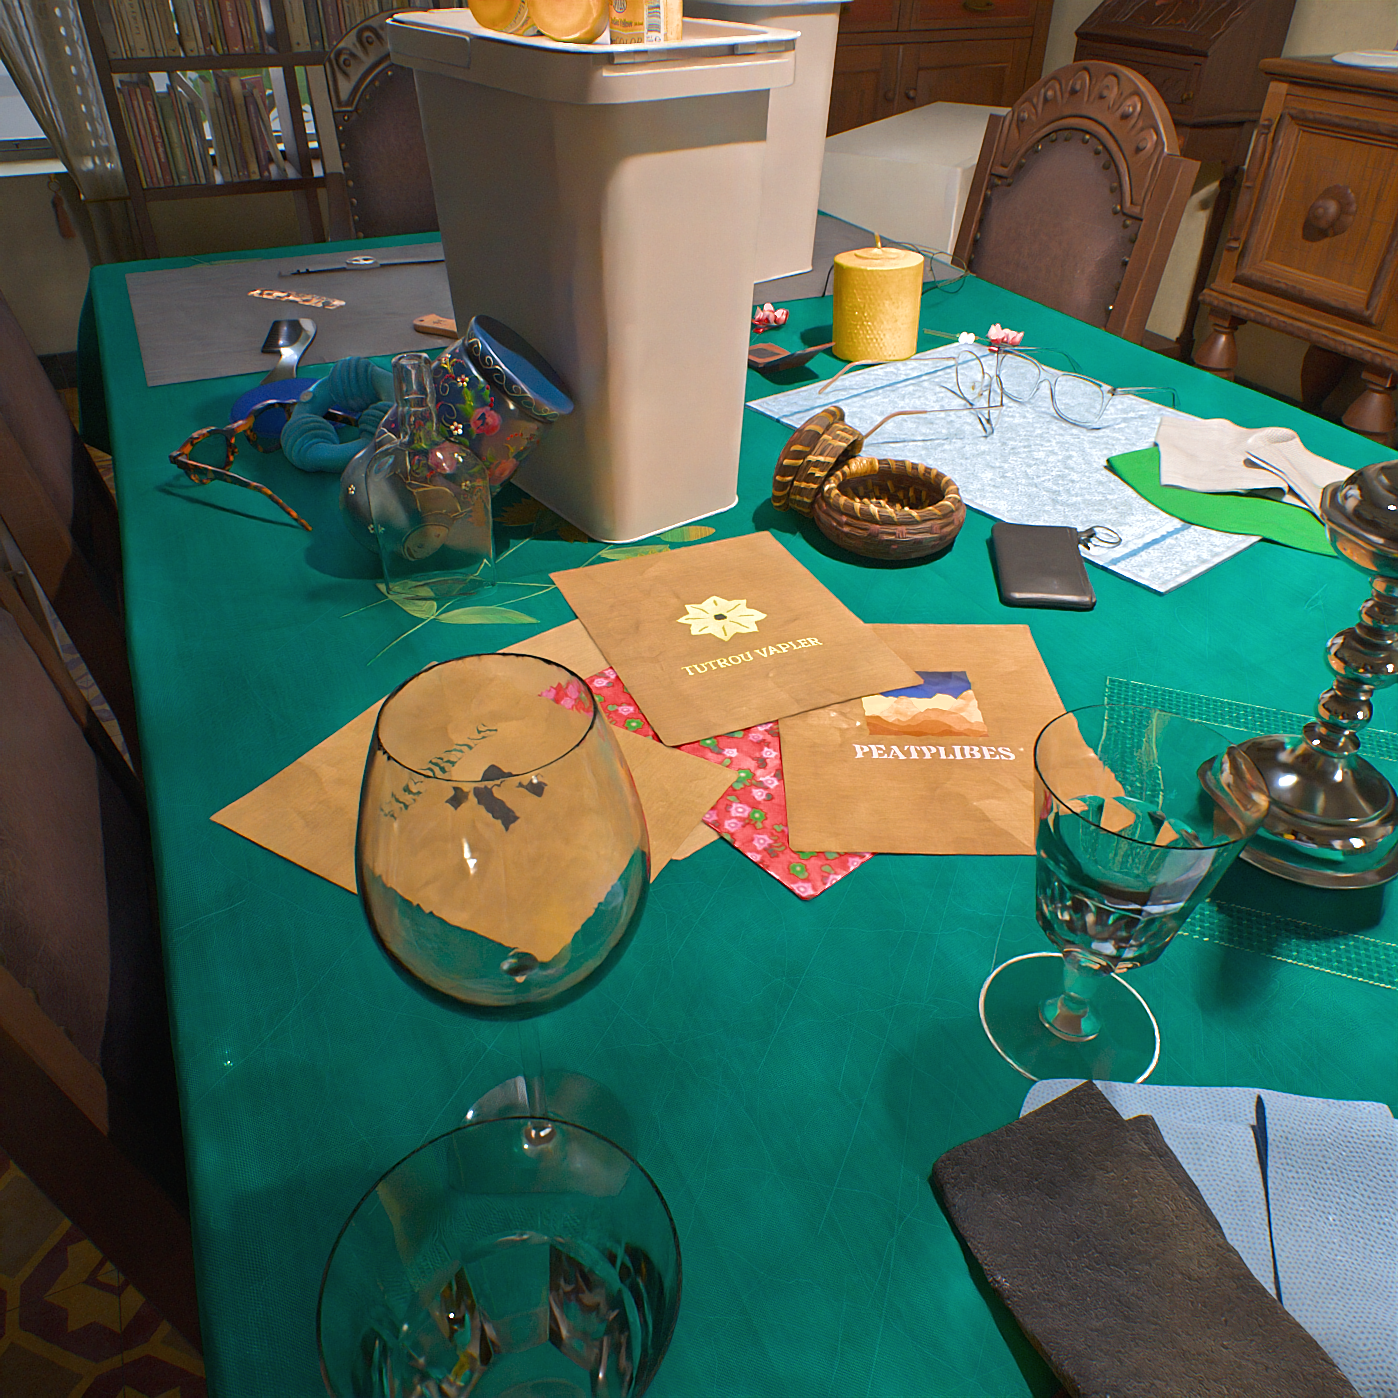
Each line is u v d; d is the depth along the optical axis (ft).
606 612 2.597
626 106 2.260
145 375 3.847
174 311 4.426
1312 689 2.387
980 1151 1.459
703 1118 1.534
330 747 2.181
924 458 3.317
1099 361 4.069
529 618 2.587
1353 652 1.797
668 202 2.434
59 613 3.632
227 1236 1.374
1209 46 8.568
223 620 2.558
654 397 2.694
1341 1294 1.298
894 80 10.516
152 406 3.617
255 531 2.921
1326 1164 1.419
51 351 10.257
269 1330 1.289
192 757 2.132
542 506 3.061
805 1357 1.284
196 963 1.720
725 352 2.759
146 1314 3.670
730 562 2.807
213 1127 1.495
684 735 2.209
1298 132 7.349
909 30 10.399
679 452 2.837
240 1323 1.291
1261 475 3.136
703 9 4.294
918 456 3.328
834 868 1.923
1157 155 4.676
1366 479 1.681
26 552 3.487
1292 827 1.900
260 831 1.977
